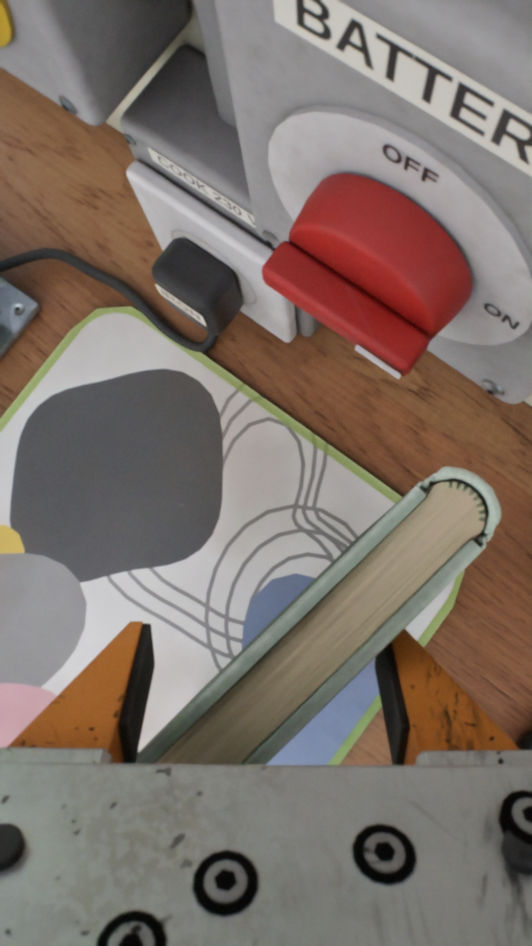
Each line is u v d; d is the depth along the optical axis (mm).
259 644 145
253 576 355
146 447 369
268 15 128
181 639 353
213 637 352
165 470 367
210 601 355
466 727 131
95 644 356
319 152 156
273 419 367
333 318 164
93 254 392
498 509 146
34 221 398
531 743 329
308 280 166
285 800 94
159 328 377
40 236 396
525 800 92
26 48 218
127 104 359
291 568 355
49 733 129
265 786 96
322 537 356
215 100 251
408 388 368
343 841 89
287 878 84
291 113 153
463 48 106
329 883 84
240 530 359
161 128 262
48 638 358
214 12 203
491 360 197
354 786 96
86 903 81
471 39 104
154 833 89
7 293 386
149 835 89
